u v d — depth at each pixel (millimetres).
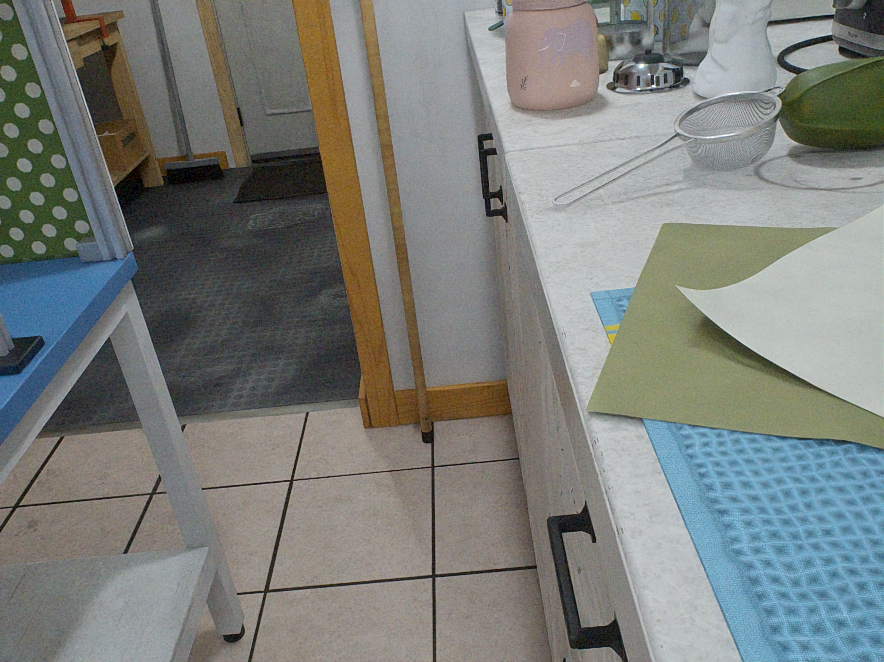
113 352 2370
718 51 698
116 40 3481
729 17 681
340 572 1488
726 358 345
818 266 406
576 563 645
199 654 1357
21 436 779
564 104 752
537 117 740
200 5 3593
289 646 1351
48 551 1628
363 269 1676
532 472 1278
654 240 468
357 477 1729
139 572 1223
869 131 538
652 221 494
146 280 2827
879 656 212
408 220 1642
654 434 305
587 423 321
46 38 897
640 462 295
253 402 2041
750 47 686
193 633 1158
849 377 319
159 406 1126
